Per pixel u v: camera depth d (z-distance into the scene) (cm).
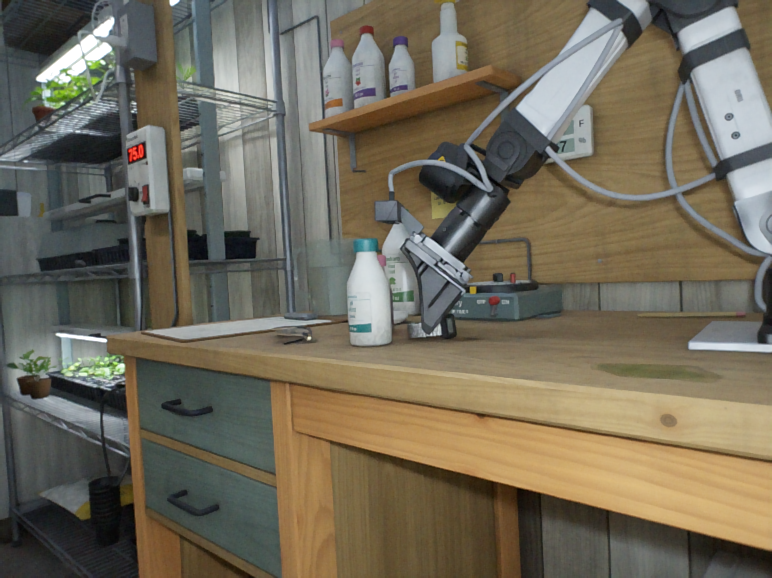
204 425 90.6
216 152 146.6
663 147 94.8
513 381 48.4
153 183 118.0
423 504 97.0
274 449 77.3
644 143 96.7
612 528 106.7
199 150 196.9
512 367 53.5
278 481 77.2
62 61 200.6
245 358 75.3
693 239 92.6
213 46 186.9
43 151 206.5
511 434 52.6
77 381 195.8
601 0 64.1
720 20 58.9
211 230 145.3
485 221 74.0
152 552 108.5
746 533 40.2
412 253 73.5
